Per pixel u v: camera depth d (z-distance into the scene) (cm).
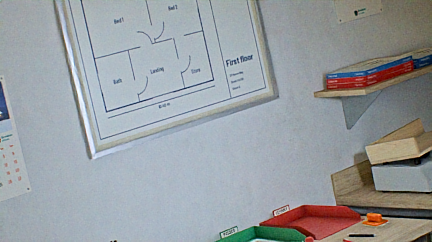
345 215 422.6
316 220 429.2
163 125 401.0
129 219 391.7
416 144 420.0
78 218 378.4
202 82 412.7
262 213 431.0
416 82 490.2
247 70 426.7
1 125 359.7
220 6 419.1
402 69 445.5
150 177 397.9
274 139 435.8
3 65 361.5
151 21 398.7
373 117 471.8
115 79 388.4
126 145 389.7
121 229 389.4
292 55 443.0
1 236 359.4
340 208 423.8
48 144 371.7
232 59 422.1
